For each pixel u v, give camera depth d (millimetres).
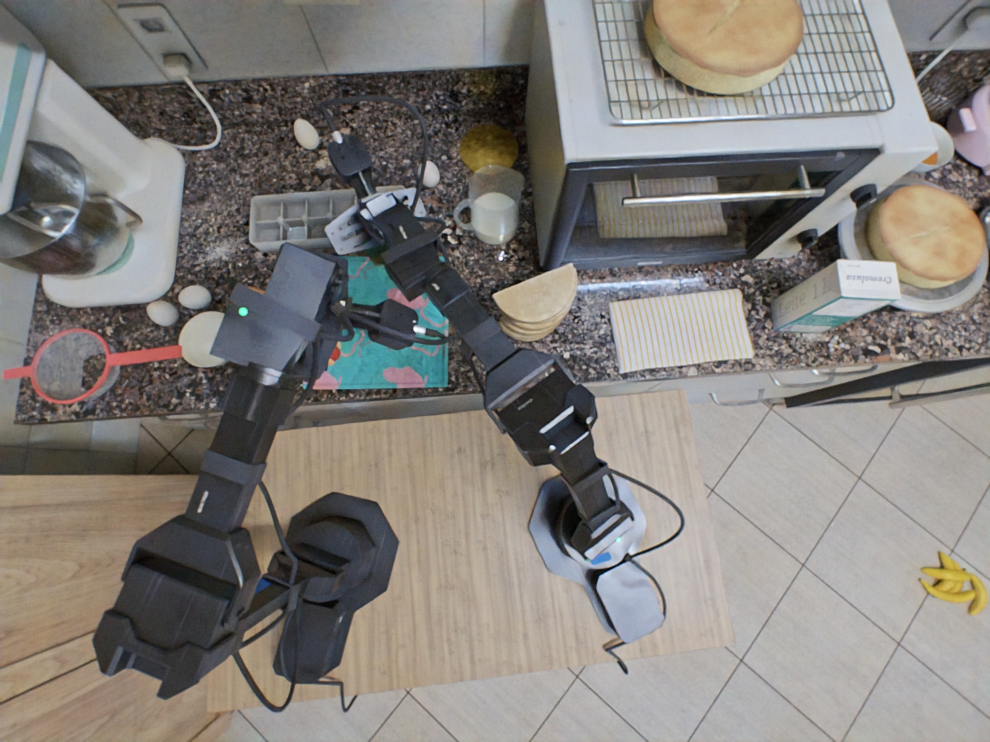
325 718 1451
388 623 752
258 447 362
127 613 347
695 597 771
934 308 760
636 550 778
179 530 353
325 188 872
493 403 476
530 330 748
